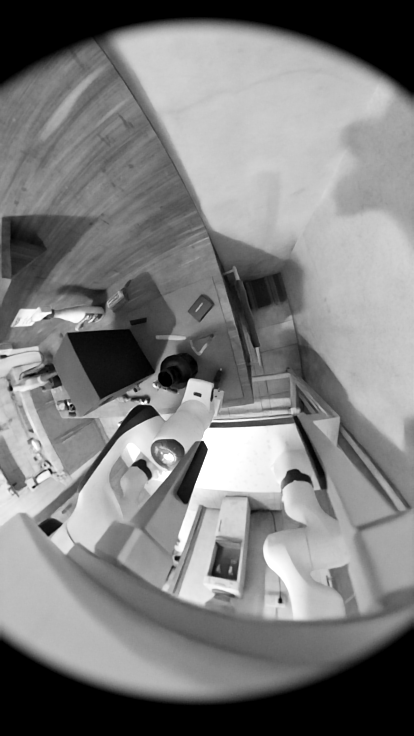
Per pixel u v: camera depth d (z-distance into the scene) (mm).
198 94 89
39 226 208
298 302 903
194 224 393
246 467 624
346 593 257
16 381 1199
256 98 94
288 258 816
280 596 644
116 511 228
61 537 156
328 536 223
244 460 619
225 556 1047
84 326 701
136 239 387
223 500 1635
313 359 884
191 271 490
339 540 203
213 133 155
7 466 1123
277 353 1224
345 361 519
